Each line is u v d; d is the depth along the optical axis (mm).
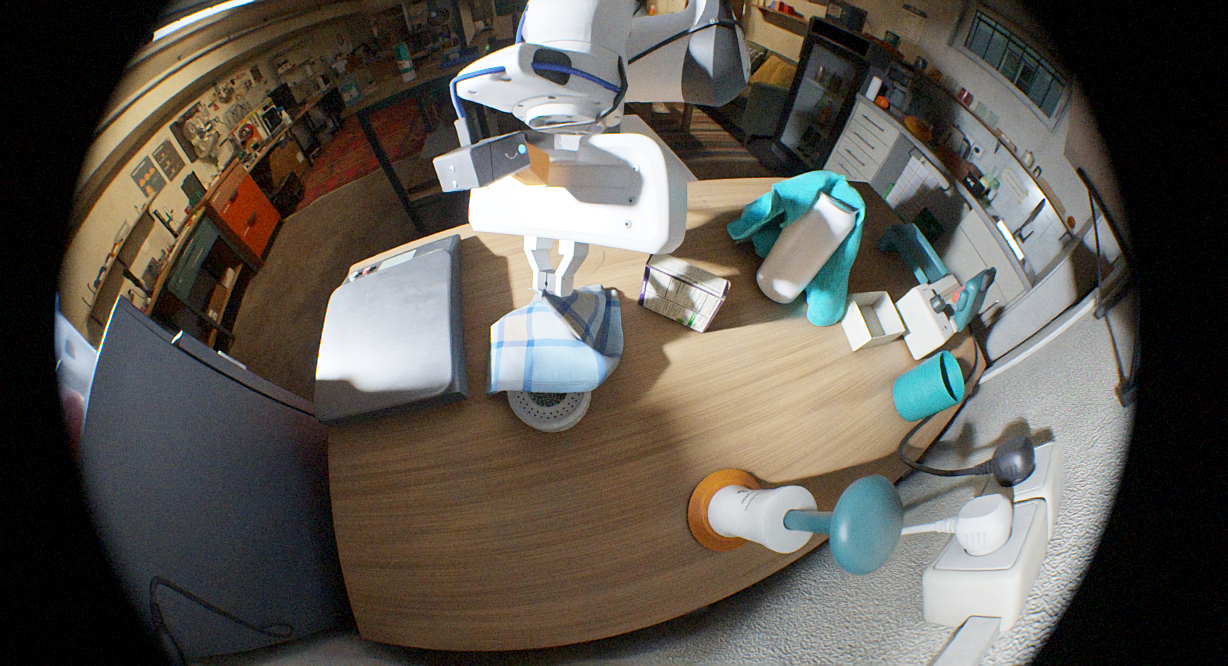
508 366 294
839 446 272
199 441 120
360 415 268
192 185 694
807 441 279
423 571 220
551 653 223
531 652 227
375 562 216
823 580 196
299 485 266
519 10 4047
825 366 319
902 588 105
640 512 257
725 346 334
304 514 252
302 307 1412
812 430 284
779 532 145
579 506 260
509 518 253
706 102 222
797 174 1887
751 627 180
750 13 1794
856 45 824
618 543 243
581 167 193
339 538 222
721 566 226
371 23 2906
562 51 135
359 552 219
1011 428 130
